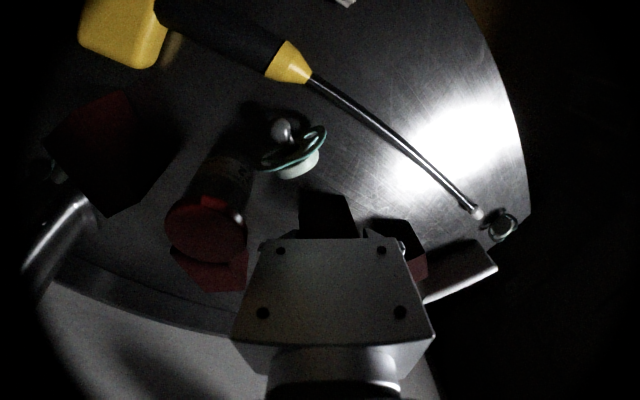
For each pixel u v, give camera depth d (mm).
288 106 146
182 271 245
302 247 137
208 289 192
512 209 303
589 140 1142
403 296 98
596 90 835
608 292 848
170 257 223
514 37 819
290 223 221
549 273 1105
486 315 1539
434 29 121
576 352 854
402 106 160
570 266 1203
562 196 1472
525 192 280
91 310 199
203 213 98
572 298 1082
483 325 1614
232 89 129
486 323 1604
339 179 197
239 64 119
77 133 72
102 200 103
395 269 116
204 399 236
